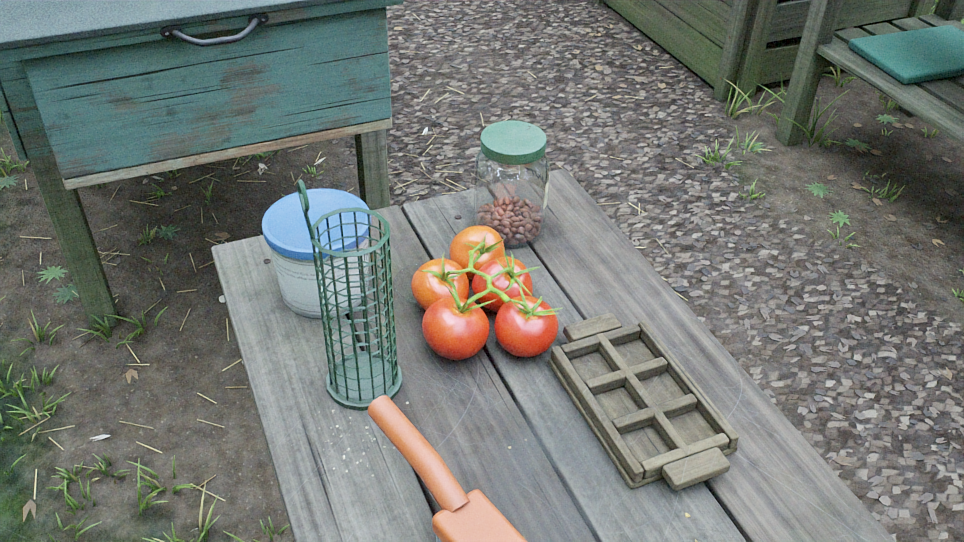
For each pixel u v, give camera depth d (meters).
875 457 1.737
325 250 0.727
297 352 0.901
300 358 0.894
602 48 3.148
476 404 0.851
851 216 2.375
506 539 0.684
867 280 2.165
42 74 1.267
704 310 2.066
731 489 0.781
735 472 0.795
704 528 0.749
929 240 2.298
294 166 2.503
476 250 0.944
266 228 0.898
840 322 2.043
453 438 0.818
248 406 1.803
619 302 0.973
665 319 0.953
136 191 2.388
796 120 2.597
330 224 0.908
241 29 1.344
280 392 0.858
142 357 1.904
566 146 2.621
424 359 0.897
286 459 0.795
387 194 2.061
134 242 2.214
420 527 0.743
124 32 1.254
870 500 1.658
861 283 2.155
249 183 2.432
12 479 1.649
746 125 2.745
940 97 2.232
